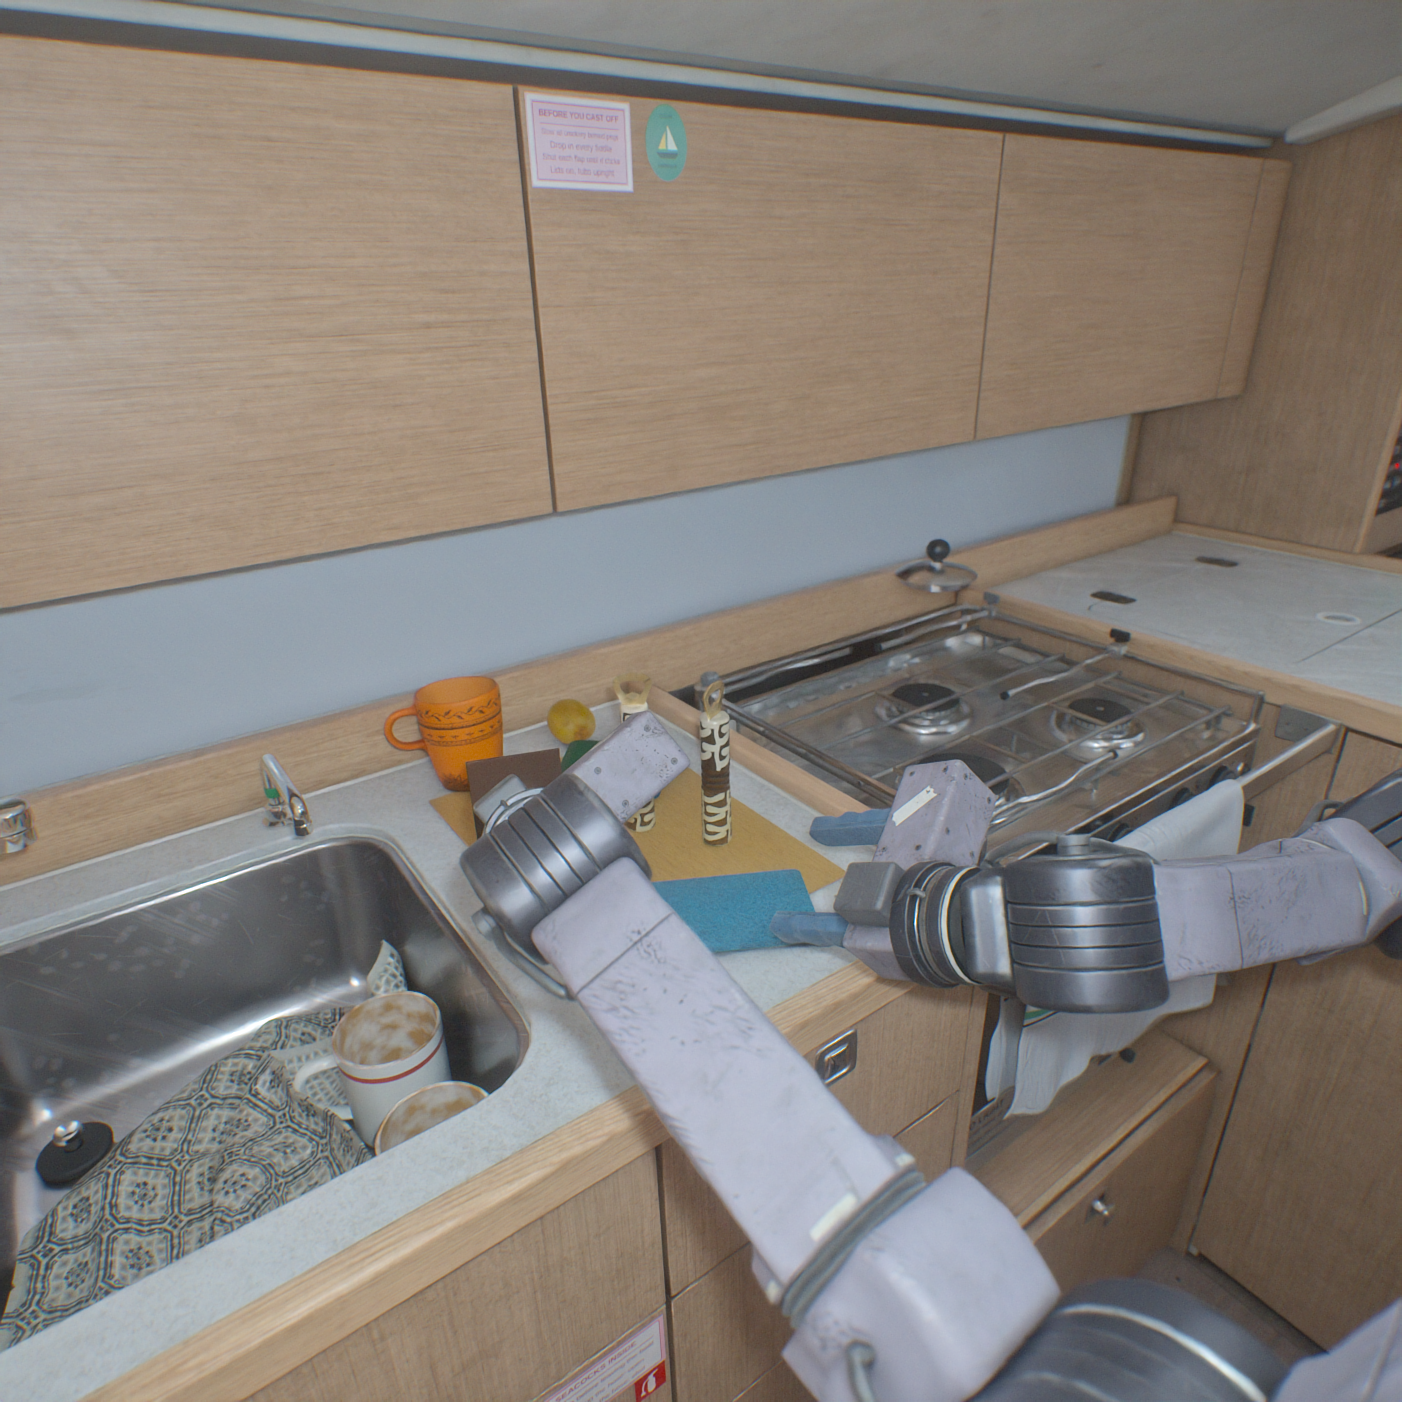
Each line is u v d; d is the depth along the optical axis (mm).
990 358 1142
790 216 904
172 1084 785
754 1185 313
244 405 682
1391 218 1316
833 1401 298
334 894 850
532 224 761
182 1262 461
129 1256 627
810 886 728
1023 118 1090
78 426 628
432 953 761
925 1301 271
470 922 703
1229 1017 1199
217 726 917
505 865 411
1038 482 1576
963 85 970
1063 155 1099
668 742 554
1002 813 812
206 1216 661
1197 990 917
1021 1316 280
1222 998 1200
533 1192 481
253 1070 760
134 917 755
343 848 837
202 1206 667
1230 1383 249
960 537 1502
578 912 397
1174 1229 1369
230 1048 818
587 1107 541
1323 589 1372
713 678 1047
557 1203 495
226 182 631
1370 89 1242
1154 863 474
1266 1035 1163
